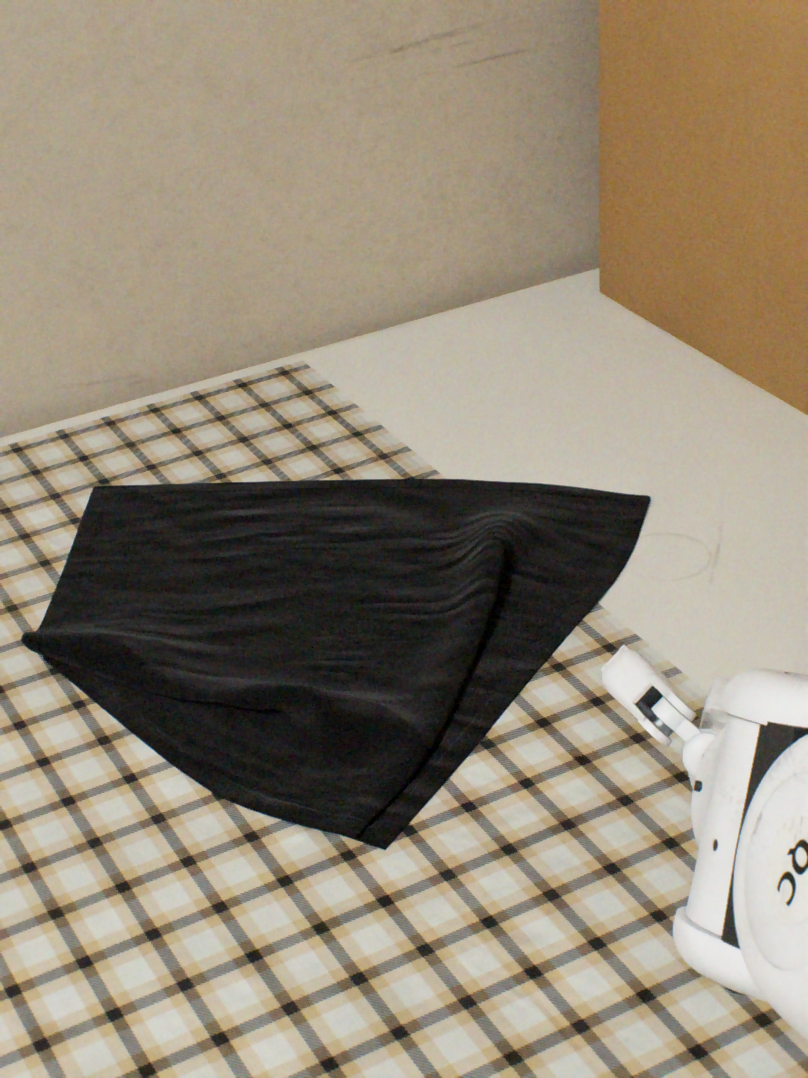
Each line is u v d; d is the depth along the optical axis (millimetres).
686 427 1241
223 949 843
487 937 840
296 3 1279
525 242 1462
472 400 1292
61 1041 800
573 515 1150
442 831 904
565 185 1457
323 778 938
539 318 1400
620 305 1412
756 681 579
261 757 959
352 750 951
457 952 833
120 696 1012
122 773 956
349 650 1036
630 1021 792
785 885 515
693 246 1304
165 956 841
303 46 1296
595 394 1289
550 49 1395
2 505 1200
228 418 1286
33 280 1274
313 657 1032
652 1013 795
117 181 1272
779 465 1191
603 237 1405
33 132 1228
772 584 1074
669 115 1283
